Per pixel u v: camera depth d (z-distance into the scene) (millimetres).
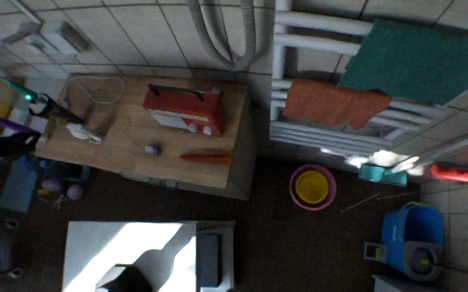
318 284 1228
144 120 602
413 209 1144
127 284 492
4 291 1274
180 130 588
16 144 350
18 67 663
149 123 599
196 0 325
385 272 1222
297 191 1254
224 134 579
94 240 543
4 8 402
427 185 1257
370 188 1343
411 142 787
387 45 300
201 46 492
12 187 1453
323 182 1296
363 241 1271
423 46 285
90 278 520
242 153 736
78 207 1395
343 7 335
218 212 1350
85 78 654
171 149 577
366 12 335
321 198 1242
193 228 541
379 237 1272
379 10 325
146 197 1391
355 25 290
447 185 1089
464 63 291
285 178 1381
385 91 414
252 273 1259
